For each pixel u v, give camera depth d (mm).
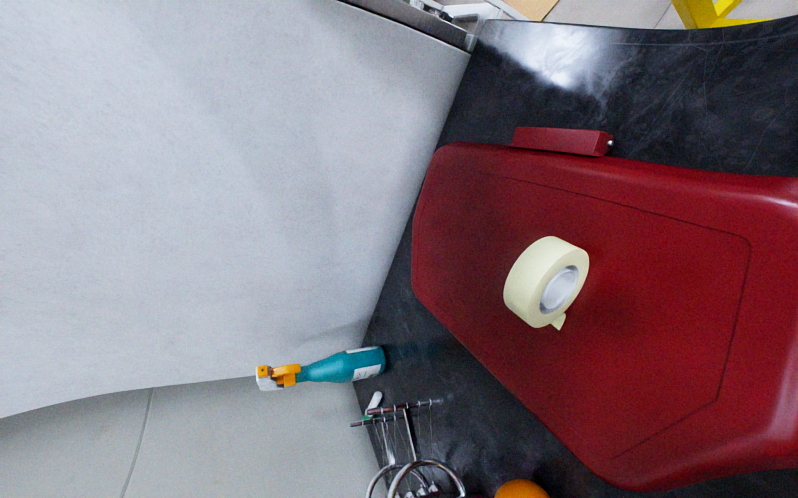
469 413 303
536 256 148
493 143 274
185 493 401
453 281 292
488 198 242
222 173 283
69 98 189
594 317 163
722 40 122
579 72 191
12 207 218
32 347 309
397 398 463
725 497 122
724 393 105
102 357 363
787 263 91
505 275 229
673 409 122
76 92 188
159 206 273
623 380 146
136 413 461
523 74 237
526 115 237
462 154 268
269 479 462
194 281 352
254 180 303
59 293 279
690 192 115
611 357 153
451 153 283
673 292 124
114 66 188
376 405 522
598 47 176
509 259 224
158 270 319
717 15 495
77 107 193
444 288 307
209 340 434
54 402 382
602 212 156
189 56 204
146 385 442
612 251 152
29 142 196
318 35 236
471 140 303
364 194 375
